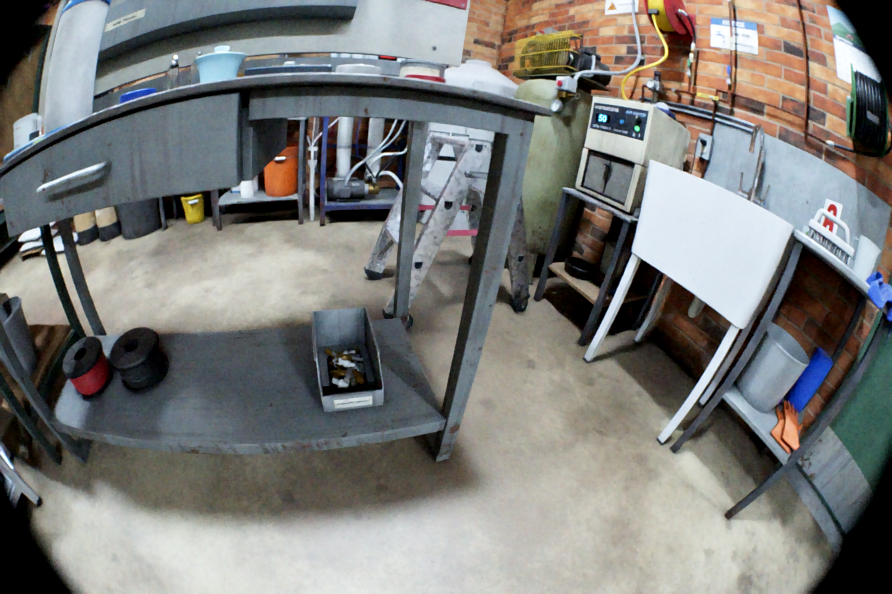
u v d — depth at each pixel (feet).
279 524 1.705
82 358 1.291
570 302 5.529
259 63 1.749
